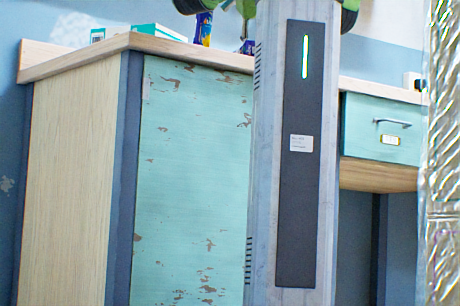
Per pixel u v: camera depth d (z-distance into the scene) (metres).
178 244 2.291
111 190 2.257
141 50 2.272
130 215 2.227
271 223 1.918
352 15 2.337
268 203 1.925
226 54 2.376
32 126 2.664
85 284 2.306
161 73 2.304
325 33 1.991
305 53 1.973
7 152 2.707
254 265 1.921
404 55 3.598
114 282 2.190
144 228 2.244
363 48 3.486
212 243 2.344
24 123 2.701
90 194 2.340
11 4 2.750
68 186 2.441
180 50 2.303
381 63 3.529
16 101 2.734
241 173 2.409
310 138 1.954
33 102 2.678
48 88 2.609
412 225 3.549
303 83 1.965
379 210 3.368
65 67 2.494
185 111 2.333
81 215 2.365
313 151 1.953
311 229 1.932
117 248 2.201
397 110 2.697
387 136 2.667
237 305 2.370
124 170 2.228
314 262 1.925
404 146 2.701
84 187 2.370
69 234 2.405
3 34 2.729
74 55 2.447
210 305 2.327
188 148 2.329
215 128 2.377
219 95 2.392
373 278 3.352
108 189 2.270
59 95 2.548
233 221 2.384
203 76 2.370
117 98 2.287
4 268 2.674
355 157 2.610
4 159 2.700
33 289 2.535
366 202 3.433
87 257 2.314
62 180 2.473
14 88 2.734
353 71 3.450
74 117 2.460
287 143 1.943
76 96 2.465
